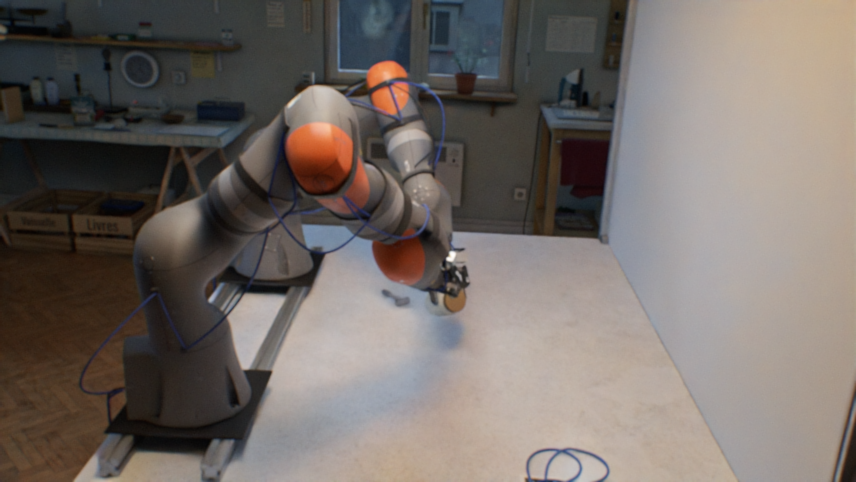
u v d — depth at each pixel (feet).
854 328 3.996
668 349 7.125
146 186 17.434
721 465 5.554
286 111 4.771
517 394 6.336
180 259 5.078
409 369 6.648
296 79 16.497
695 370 6.364
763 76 5.301
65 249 15.339
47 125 14.537
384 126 7.406
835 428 4.139
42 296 13.449
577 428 5.909
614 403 6.272
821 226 4.388
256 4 16.024
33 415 10.073
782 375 4.783
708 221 6.227
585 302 8.135
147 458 5.356
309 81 16.183
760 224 5.216
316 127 4.494
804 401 4.489
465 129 16.699
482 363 6.801
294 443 5.578
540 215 16.532
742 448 5.342
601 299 8.227
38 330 12.270
